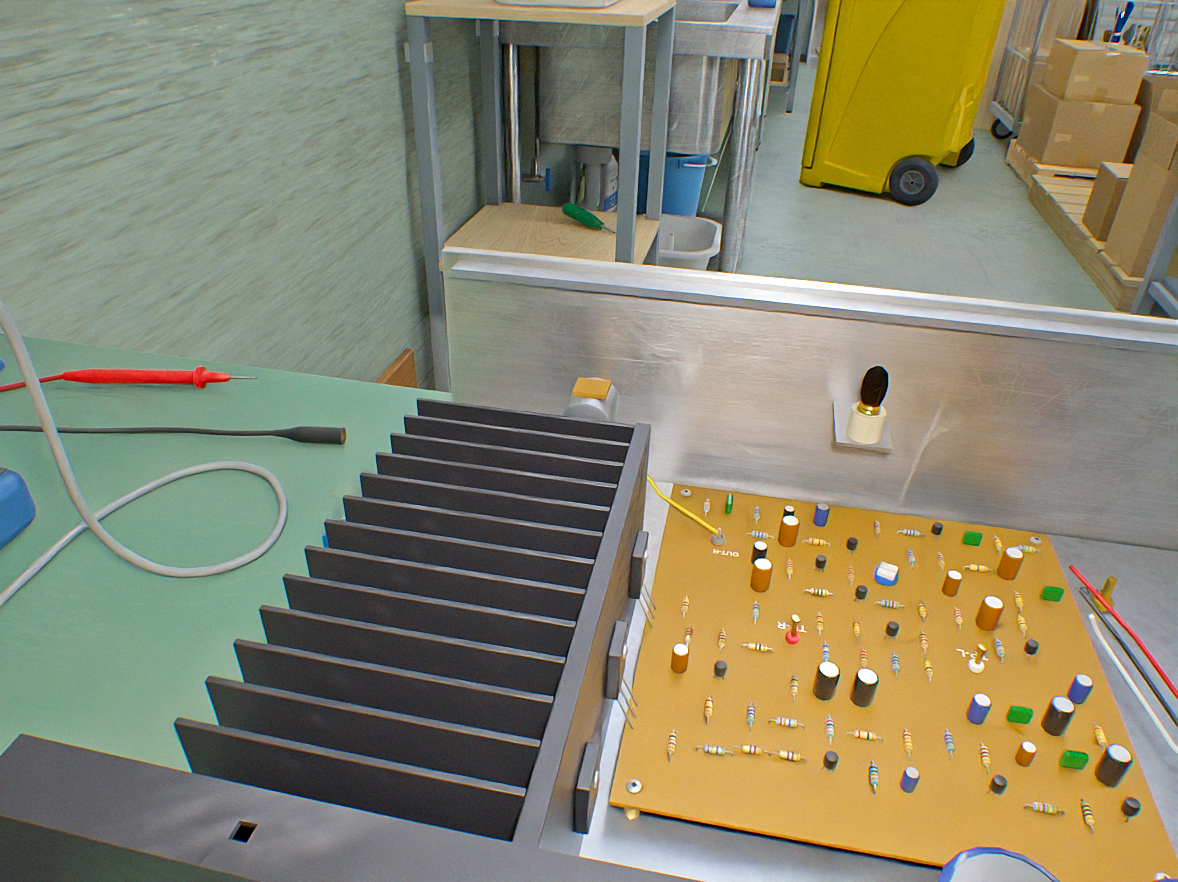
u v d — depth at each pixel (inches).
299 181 45.40
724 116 72.28
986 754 11.08
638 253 64.39
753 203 137.32
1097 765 10.91
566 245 65.49
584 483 11.42
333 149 48.47
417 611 9.51
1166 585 15.00
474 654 8.91
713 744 11.27
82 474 18.24
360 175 52.17
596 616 9.28
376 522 11.11
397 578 10.06
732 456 16.78
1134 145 145.24
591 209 80.12
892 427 15.74
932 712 11.80
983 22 135.15
